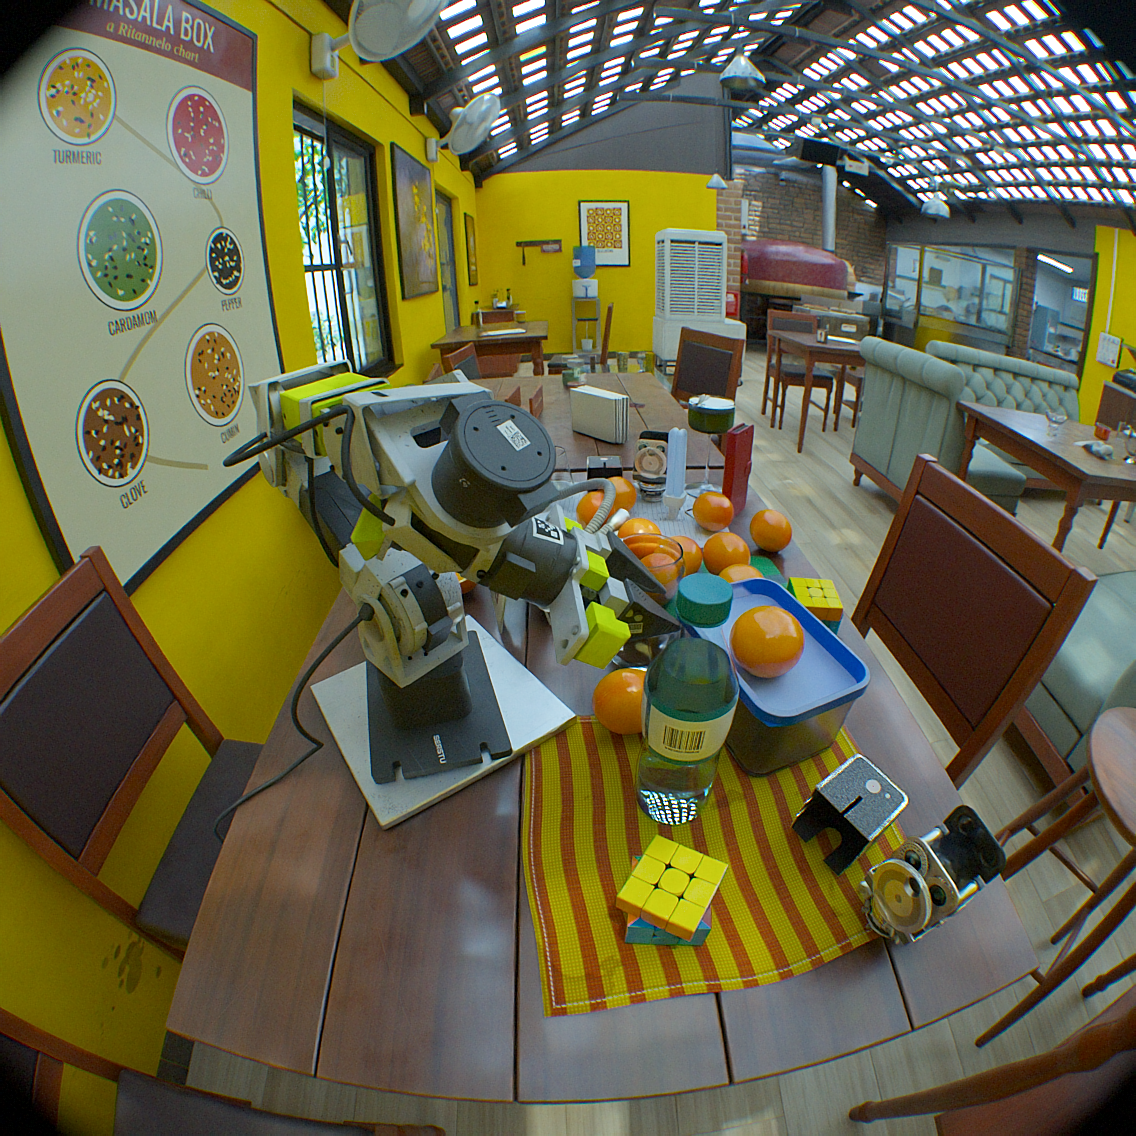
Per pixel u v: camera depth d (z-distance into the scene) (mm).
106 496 705
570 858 376
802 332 3684
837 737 456
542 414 1396
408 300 2758
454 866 370
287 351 1424
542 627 626
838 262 5961
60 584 534
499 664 555
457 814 413
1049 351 5522
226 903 318
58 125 351
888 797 324
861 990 255
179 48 534
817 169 6858
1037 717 1048
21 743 418
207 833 660
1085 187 2616
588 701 523
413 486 282
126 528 764
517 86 2979
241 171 954
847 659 428
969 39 1961
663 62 2888
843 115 4704
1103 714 542
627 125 4658
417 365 3022
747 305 8318
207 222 879
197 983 253
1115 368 3438
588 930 323
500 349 2994
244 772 773
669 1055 240
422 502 283
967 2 1514
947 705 704
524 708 501
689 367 2259
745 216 5293
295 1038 236
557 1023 264
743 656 412
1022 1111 276
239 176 953
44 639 493
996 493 2084
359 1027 252
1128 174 1911
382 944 310
